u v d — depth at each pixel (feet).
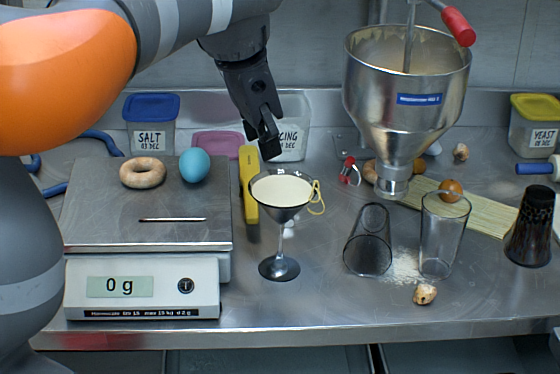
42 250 2.417
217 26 2.935
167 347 4.268
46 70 2.053
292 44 5.827
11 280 2.361
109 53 2.264
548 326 4.422
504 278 4.647
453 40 4.695
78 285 4.187
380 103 4.352
